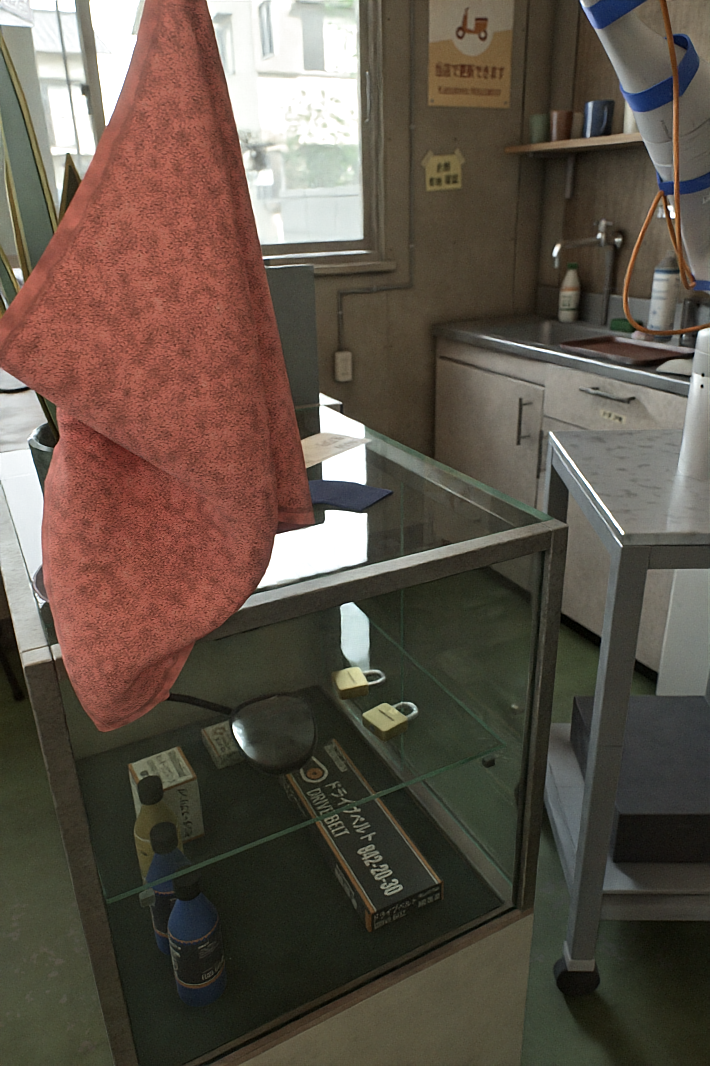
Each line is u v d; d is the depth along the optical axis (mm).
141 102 438
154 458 474
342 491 804
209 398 464
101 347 451
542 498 2201
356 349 2448
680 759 1277
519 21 2326
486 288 2595
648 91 812
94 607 506
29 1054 1176
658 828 1178
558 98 2428
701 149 851
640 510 979
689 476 1090
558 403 2061
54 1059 1168
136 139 440
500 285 2617
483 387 2342
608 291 2380
